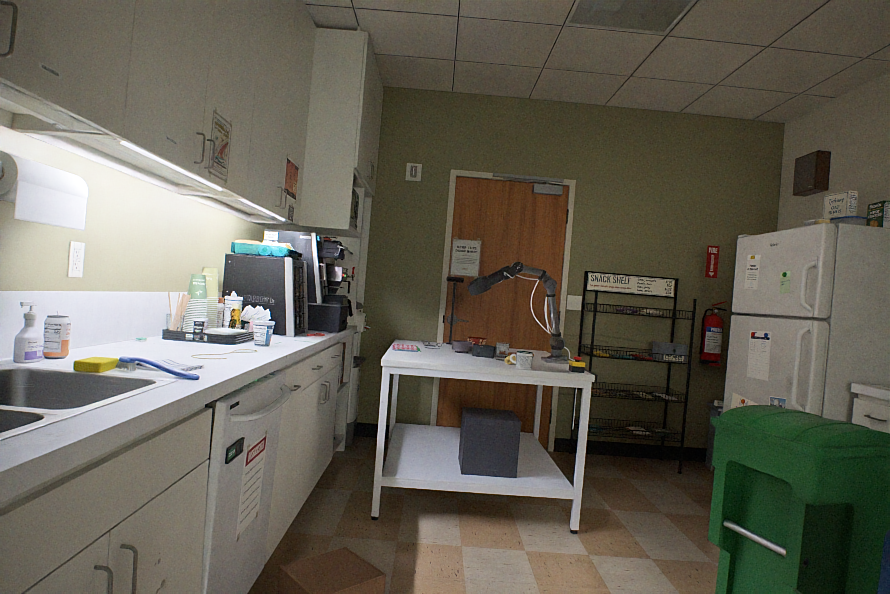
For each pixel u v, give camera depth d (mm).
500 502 3206
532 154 4395
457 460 3193
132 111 1497
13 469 713
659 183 4407
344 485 3276
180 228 2486
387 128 4383
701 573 2491
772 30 2994
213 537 1467
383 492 3216
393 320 4397
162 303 2335
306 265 3037
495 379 2821
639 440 4423
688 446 4428
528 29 3252
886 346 2711
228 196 2414
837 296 2707
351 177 3396
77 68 1254
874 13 2716
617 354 4200
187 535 1334
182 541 1307
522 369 2836
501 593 2202
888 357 2712
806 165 3945
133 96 1495
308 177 3394
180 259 2511
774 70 3479
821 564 1892
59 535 845
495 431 2947
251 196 2506
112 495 991
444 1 3012
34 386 1360
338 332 3243
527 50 3530
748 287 3343
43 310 1609
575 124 4396
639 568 2503
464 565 2413
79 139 1696
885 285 2708
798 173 4032
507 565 2443
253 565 1898
